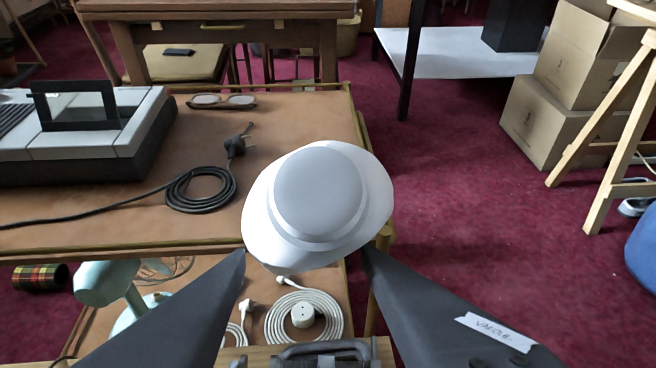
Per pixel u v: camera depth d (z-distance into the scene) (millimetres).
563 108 1589
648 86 1138
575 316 1147
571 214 1499
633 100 1544
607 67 1447
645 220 1187
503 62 2125
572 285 1235
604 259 1322
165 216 479
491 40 2293
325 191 136
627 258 1273
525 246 1364
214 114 686
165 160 573
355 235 155
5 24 2564
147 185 526
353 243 164
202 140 618
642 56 1154
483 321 112
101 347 103
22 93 593
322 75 1287
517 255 1330
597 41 1406
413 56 1824
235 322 895
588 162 1706
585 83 1488
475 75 1978
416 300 128
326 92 763
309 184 136
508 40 2199
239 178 541
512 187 1626
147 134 548
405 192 1590
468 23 3491
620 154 1249
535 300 1188
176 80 1368
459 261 1305
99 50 1279
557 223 1458
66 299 1169
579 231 1426
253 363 482
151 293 954
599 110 1329
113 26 1130
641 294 1212
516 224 1451
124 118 580
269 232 166
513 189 1615
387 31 2533
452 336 105
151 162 555
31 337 1072
